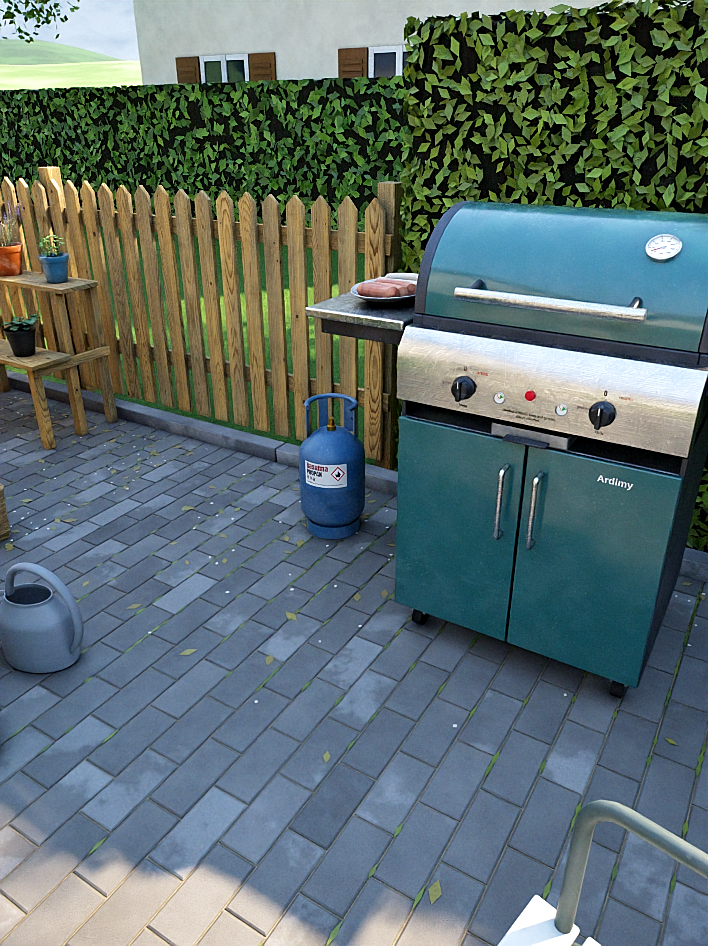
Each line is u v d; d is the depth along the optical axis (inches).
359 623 82.53
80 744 66.82
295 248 108.01
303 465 95.39
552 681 73.93
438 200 93.76
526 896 53.60
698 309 55.18
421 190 94.11
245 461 121.44
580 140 82.55
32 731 68.25
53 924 51.94
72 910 52.85
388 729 68.25
